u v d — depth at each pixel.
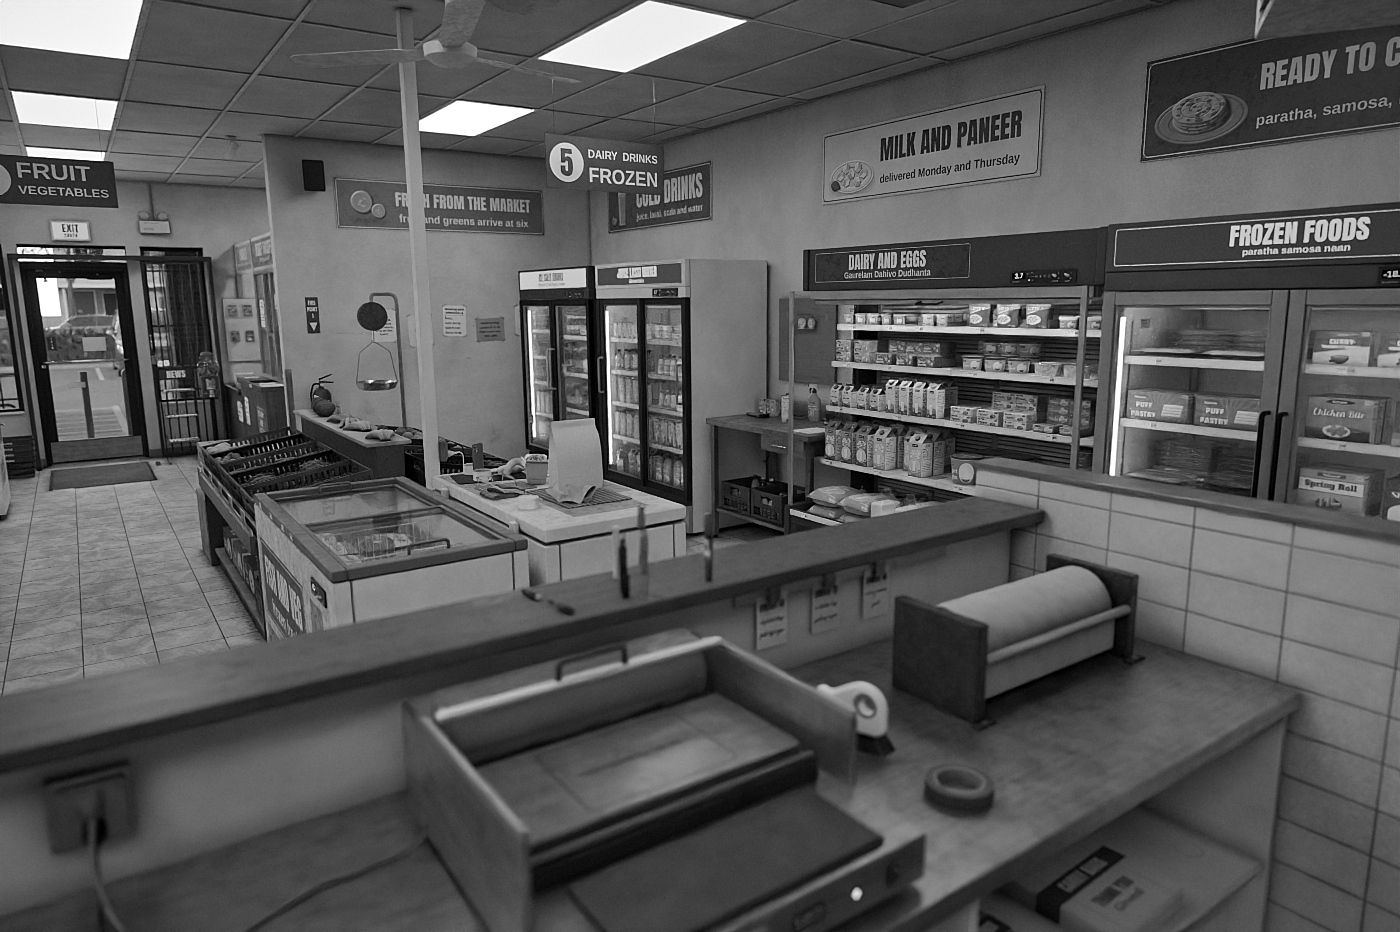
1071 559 2.125
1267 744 1.914
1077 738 1.675
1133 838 2.034
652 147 5.496
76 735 1.156
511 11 4.189
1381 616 1.741
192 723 1.229
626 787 1.270
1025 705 1.813
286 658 1.399
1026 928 1.748
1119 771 1.558
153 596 5.353
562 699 1.452
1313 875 1.892
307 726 1.417
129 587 5.528
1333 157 3.676
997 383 4.922
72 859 1.256
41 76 5.299
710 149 7.121
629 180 5.436
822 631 2.040
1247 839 1.969
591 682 1.488
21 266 9.385
